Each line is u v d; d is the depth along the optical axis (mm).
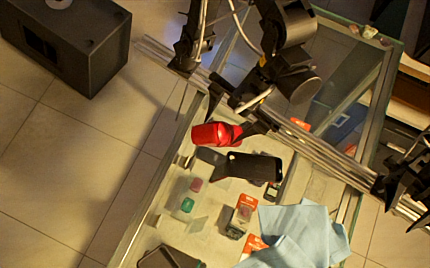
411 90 1609
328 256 970
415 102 1589
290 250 950
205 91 1134
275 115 1109
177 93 2275
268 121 819
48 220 1968
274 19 688
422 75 1317
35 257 1900
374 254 2004
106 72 2147
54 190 2025
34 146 2105
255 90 745
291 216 1009
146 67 2326
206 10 921
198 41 993
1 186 2016
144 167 2099
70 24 1934
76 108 2201
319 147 1090
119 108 2217
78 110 2198
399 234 2050
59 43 1958
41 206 1991
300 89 706
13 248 1909
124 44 2119
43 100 2207
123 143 2141
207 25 906
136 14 2464
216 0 907
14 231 1939
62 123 2163
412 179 728
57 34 1913
